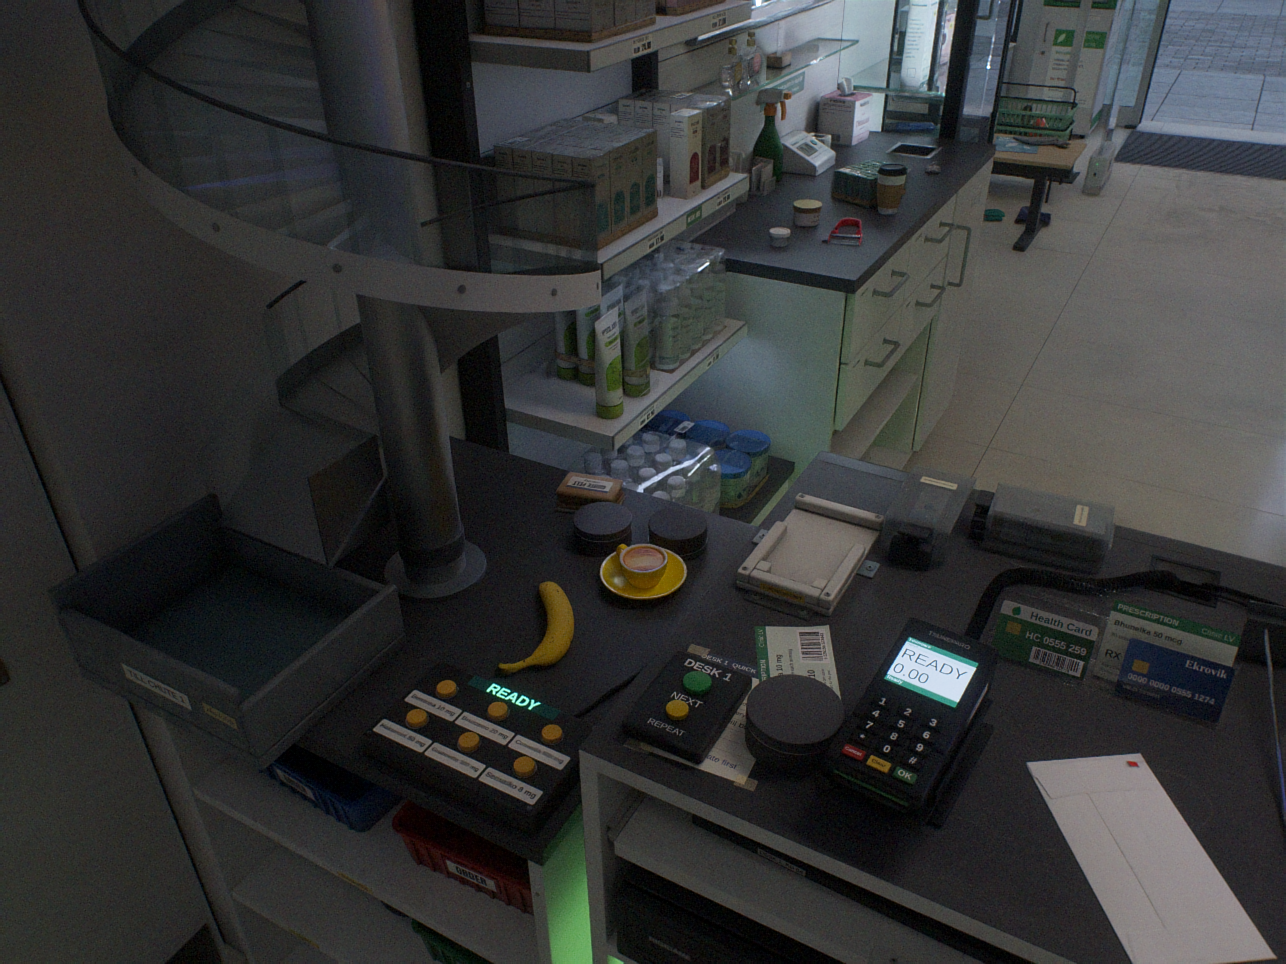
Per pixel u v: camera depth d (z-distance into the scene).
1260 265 4.590
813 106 2.915
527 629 1.298
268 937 1.649
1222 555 1.107
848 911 0.866
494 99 1.670
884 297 2.263
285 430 1.396
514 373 1.928
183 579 1.320
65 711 1.349
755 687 0.891
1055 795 0.830
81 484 1.228
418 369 1.199
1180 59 8.737
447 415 1.830
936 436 3.336
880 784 0.767
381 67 1.023
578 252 1.635
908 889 0.763
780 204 2.454
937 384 3.054
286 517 1.318
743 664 0.973
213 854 1.490
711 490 2.000
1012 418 3.430
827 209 2.415
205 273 1.305
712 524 1.490
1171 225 5.074
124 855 1.501
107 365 1.218
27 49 1.047
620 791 0.950
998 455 3.227
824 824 0.815
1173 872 0.765
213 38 1.116
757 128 2.614
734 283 2.167
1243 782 0.843
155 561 1.273
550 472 1.620
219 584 1.347
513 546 1.451
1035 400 3.536
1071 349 3.879
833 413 2.217
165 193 0.922
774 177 2.594
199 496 1.389
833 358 2.136
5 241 1.077
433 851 1.252
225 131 1.033
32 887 1.375
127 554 1.235
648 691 0.917
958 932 0.833
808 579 1.071
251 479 1.368
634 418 1.808
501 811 1.028
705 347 2.055
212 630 1.268
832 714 0.862
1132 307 4.210
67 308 1.156
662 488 2.039
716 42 2.299
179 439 1.336
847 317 2.096
